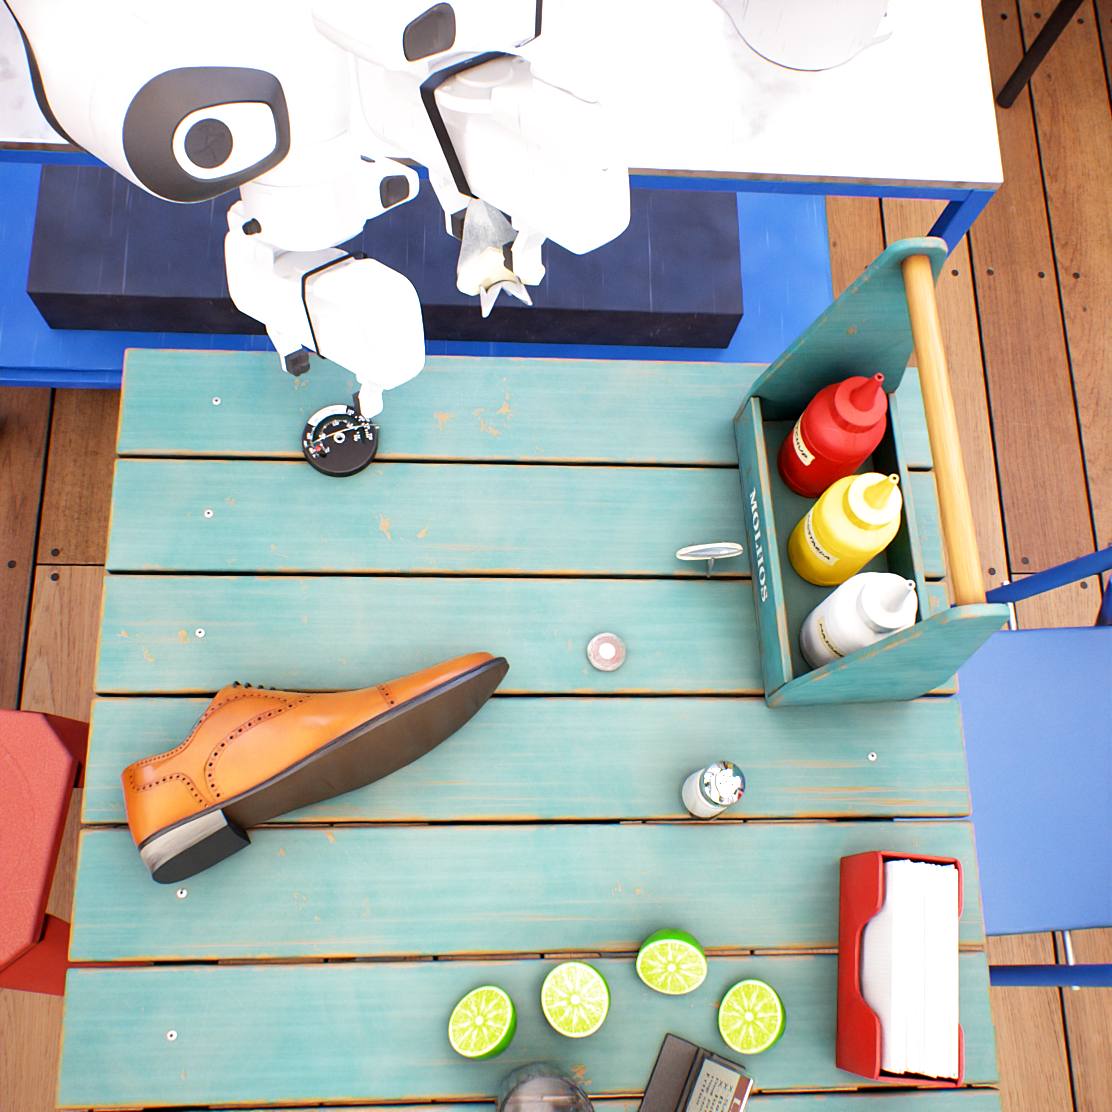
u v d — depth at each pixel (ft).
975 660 4.442
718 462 3.604
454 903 3.183
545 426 3.585
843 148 3.995
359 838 3.209
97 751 3.214
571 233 2.235
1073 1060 5.553
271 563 3.398
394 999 3.104
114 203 5.193
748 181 4.002
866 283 2.865
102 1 2.785
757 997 3.095
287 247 3.033
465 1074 3.069
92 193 5.197
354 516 3.457
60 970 4.358
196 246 5.169
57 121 2.863
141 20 2.831
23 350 5.321
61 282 5.069
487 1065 3.079
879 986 2.974
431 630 3.383
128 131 2.590
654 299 5.285
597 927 3.197
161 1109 3.037
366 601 3.390
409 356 3.086
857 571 3.453
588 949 3.181
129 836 3.161
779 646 3.243
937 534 3.595
